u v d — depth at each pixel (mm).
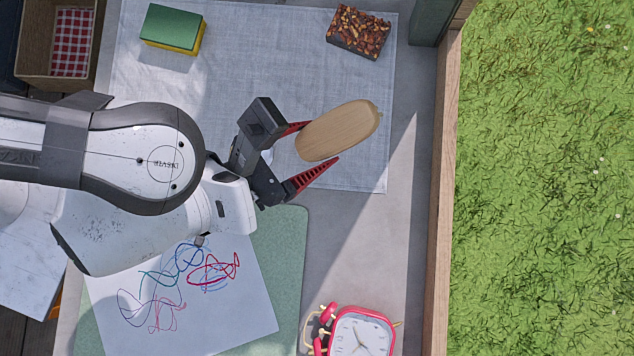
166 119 368
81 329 711
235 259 718
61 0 1711
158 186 366
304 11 772
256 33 769
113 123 344
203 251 721
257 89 756
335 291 712
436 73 753
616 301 1874
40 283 850
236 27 772
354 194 731
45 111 319
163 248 478
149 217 454
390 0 772
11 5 1593
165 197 376
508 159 1932
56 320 1604
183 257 720
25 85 1721
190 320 707
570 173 1945
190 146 381
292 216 725
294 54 763
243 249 719
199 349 701
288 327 703
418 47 760
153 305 712
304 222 723
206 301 710
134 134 351
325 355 699
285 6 774
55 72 1709
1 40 1560
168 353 702
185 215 482
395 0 772
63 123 322
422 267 713
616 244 1907
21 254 858
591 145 1956
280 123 458
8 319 1609
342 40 741
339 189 731
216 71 762
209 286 713
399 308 706
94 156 339
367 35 736
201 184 491
